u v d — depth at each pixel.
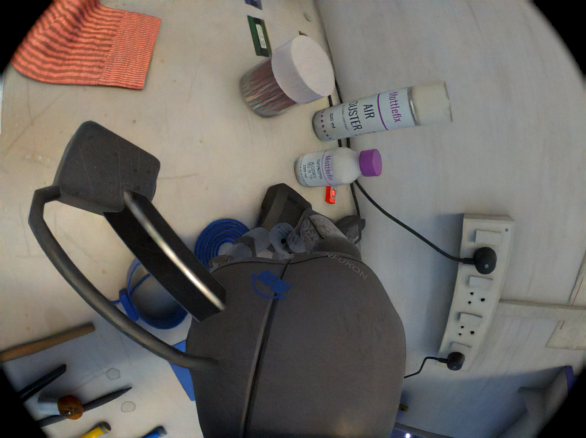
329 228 0.091
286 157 0.261
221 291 0.053
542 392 0.159
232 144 0.204
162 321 0.152
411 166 0.314
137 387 0.131
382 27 0.250
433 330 0.357
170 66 0.145
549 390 0.141
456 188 0.272
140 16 0.106
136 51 0.115
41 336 0.075
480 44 0.165
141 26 0.110
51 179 0.089
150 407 0.136
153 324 0.138
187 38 0.149
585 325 0.111
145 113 0.138
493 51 0.156
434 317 0.351
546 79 0.114
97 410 0.095
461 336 0.285
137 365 0.135
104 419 0.097
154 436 0.124
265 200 0.234
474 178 0.248
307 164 0.256
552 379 0.148
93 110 0.106
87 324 0.108
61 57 0.068
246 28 0.196
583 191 0.117
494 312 0.235
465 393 0.314
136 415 0.123
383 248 0.396
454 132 0.248
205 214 0.189
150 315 0.150
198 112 0.174
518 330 0.223
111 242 0.128
